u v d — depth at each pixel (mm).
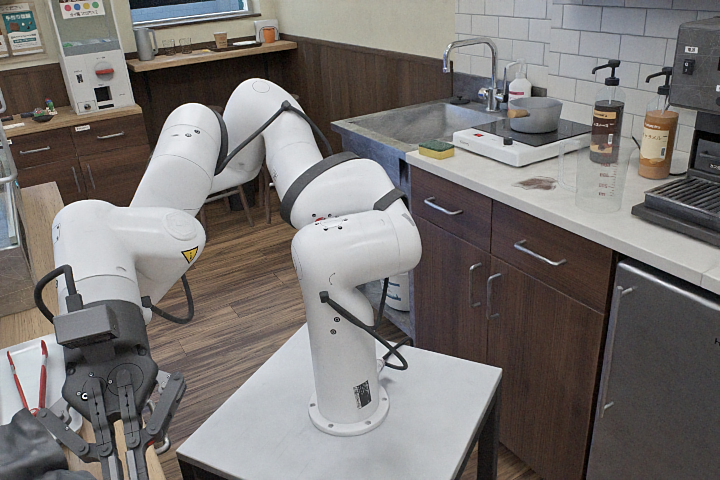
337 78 3300
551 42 1950
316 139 3762
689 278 1086
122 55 3112
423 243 1890
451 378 962
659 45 1628
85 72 3050
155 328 2672
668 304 1147
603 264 1275
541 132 1712
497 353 1704
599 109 1550
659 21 1608
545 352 1519
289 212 832
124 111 3141
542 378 1558
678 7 1552
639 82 1713
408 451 827
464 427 861
